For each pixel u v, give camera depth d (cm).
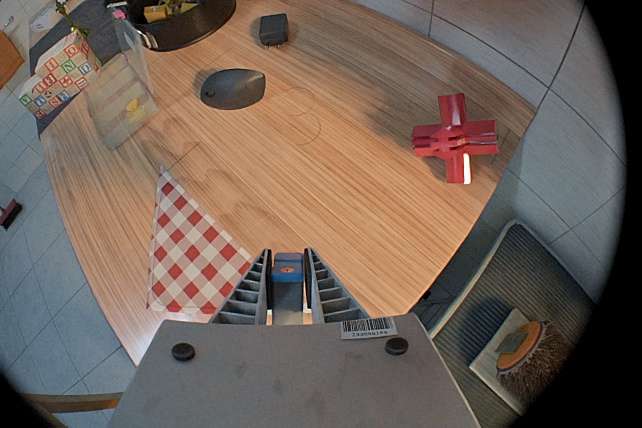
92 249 40.9
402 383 5.3
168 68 56.9
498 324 36.5
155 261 38.3
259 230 38.1
